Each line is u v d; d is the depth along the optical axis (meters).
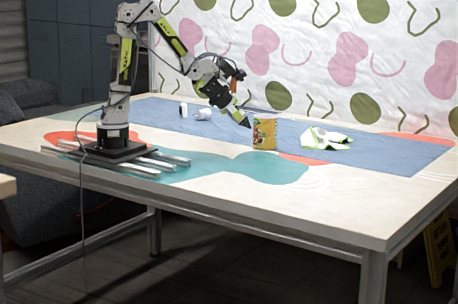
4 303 2.431
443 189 1.811
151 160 1.942
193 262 3.109
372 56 2.394
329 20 2.454
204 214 1.771
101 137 1.963
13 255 3.141
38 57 4.325
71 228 3.153
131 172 1.883
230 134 2.312
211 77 2.007
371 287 1.554
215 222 1.754
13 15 4.362
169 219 3.602
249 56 2.676
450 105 2.281
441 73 2.274
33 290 2.823
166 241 3.328
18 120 2.939
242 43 2.680
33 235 3.029
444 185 1.843
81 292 2.815
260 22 2.614
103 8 3.920
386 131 2.398
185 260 3.127
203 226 3.520
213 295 2.813
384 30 2.349
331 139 2.216
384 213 1.633
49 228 3.075
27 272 2.496
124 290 2.839
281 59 2.599
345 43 2.440
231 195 1.733
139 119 2.492
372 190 1.791
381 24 2.350
